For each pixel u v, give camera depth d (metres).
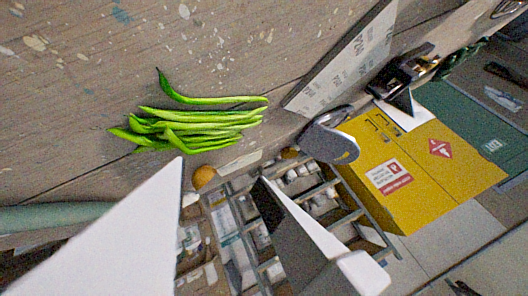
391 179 1.213
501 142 1.744
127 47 0.079
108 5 0.064
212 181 0.392
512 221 1.442
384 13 0.128
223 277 1.481
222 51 0.103
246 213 1.720
